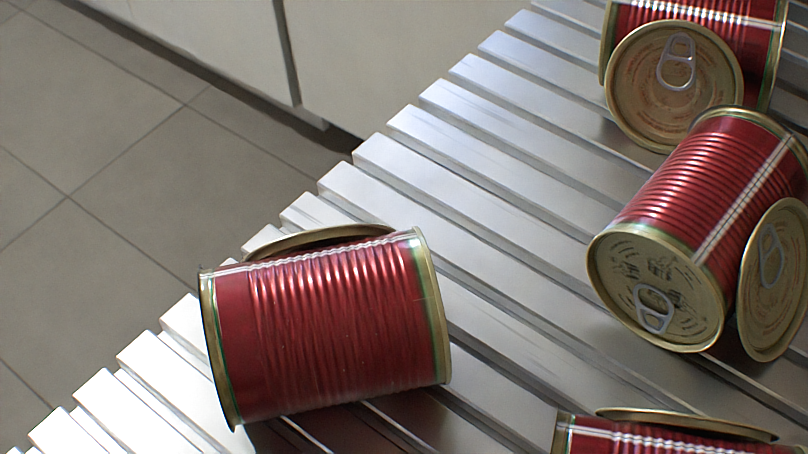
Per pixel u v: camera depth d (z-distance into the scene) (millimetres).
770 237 503
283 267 489
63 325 1549
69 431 531
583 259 586
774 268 517
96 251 1649
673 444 412
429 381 498
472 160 646
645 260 507
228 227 1662
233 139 1805
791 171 519
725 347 537
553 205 616
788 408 512
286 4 1513
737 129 528
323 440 519
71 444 526
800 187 524
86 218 1702
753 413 508
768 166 513
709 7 606
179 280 1595
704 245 483
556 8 748
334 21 1458
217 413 534
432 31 1321
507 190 628
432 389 549
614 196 617
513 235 602
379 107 1528
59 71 1987
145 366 557
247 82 1743
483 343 552
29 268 1635
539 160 644
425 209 621
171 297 1572
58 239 1674
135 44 2023
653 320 533
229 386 470
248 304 474
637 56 622
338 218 621
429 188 633
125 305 1568
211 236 1652
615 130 656
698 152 524
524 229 604
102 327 1541
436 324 477
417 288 478
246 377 470
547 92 685
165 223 1679
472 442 511
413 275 481
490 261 590
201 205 1701
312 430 523
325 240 515
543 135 657
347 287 479
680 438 417
